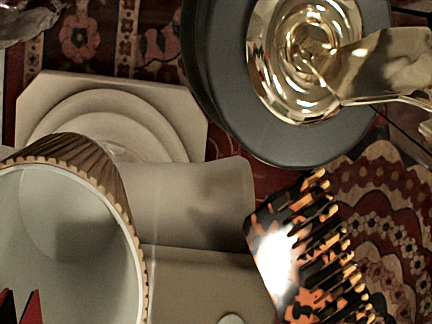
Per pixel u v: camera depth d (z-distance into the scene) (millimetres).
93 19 1060
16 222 340
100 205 354
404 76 174
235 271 399
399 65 182
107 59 1079
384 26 273
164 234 428
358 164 1189
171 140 1041
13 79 1062
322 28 259
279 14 251
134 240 249
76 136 320
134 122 993
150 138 997
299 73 261
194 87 335
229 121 273
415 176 1213
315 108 263
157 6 1071
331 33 258
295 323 388
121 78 1079
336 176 1188
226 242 428
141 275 253
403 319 1287
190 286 396
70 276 348
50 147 267
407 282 1267
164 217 430
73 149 282
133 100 1023
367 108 280
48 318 310
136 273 260
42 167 237
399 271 1257
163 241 428
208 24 263
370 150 1186
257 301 405
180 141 1058
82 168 248
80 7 1052
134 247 249
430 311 1294
